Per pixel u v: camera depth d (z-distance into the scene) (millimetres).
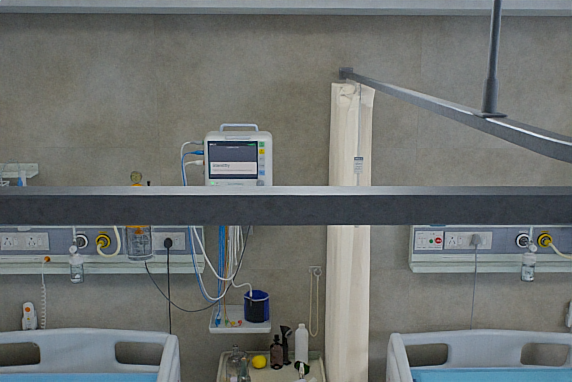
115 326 3086
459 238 2945
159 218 428
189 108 2846
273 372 2909
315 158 2912
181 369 3147
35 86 2809
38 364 2956
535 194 433
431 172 2939
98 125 2855
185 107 2845
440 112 1169
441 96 2858
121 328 3089
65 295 3042
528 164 2940
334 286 2744
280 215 429
